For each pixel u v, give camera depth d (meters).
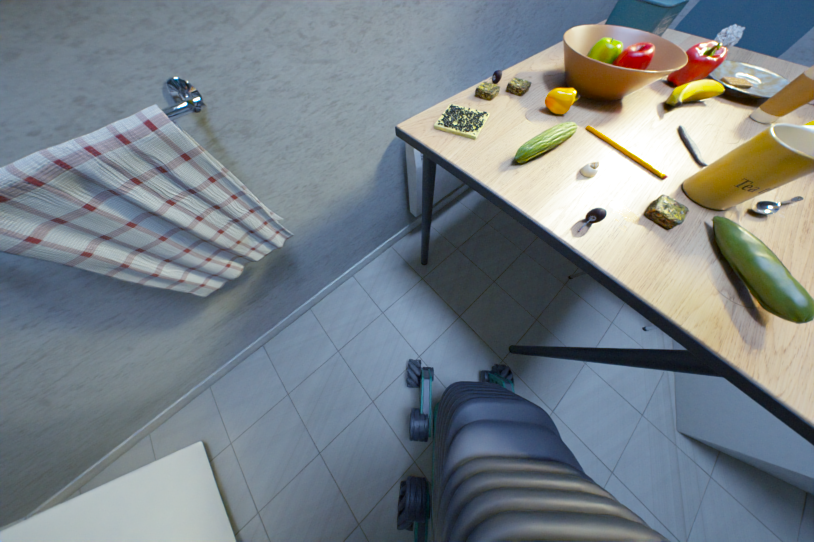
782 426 0.538
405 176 0.784
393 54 0.435
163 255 0.355
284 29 0.301
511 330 0.923
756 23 0.640
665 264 0.255
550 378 0.836
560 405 0.794
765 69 0.446
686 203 0.298
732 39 0.504
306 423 0.786
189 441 0.762
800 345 0.209
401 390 0.831
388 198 0.811
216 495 0.654
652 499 0.667
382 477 0.712
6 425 0.406
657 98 0.428
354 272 1.041
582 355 0.477
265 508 0.679
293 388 0.839
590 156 0.346
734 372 0.205
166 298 0.467
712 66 0.396
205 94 0.293
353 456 0.739
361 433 0.770
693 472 0.693
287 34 0.307
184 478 0.619
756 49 0.661
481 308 0.970
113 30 0.212
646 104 0.418
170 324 0.521
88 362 0.439
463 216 1.204
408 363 0.790
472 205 1.240
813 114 0.400
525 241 1.124
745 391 0.208
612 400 0.796
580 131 0.377
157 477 0.572
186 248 0.374
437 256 1.093
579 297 0.982
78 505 0.440
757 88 0.438
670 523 0.640
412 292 1.011
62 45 0.199
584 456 0.723
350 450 0.747
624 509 0.207
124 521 0.476
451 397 0.454
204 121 0.312
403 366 0.870
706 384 0.721
